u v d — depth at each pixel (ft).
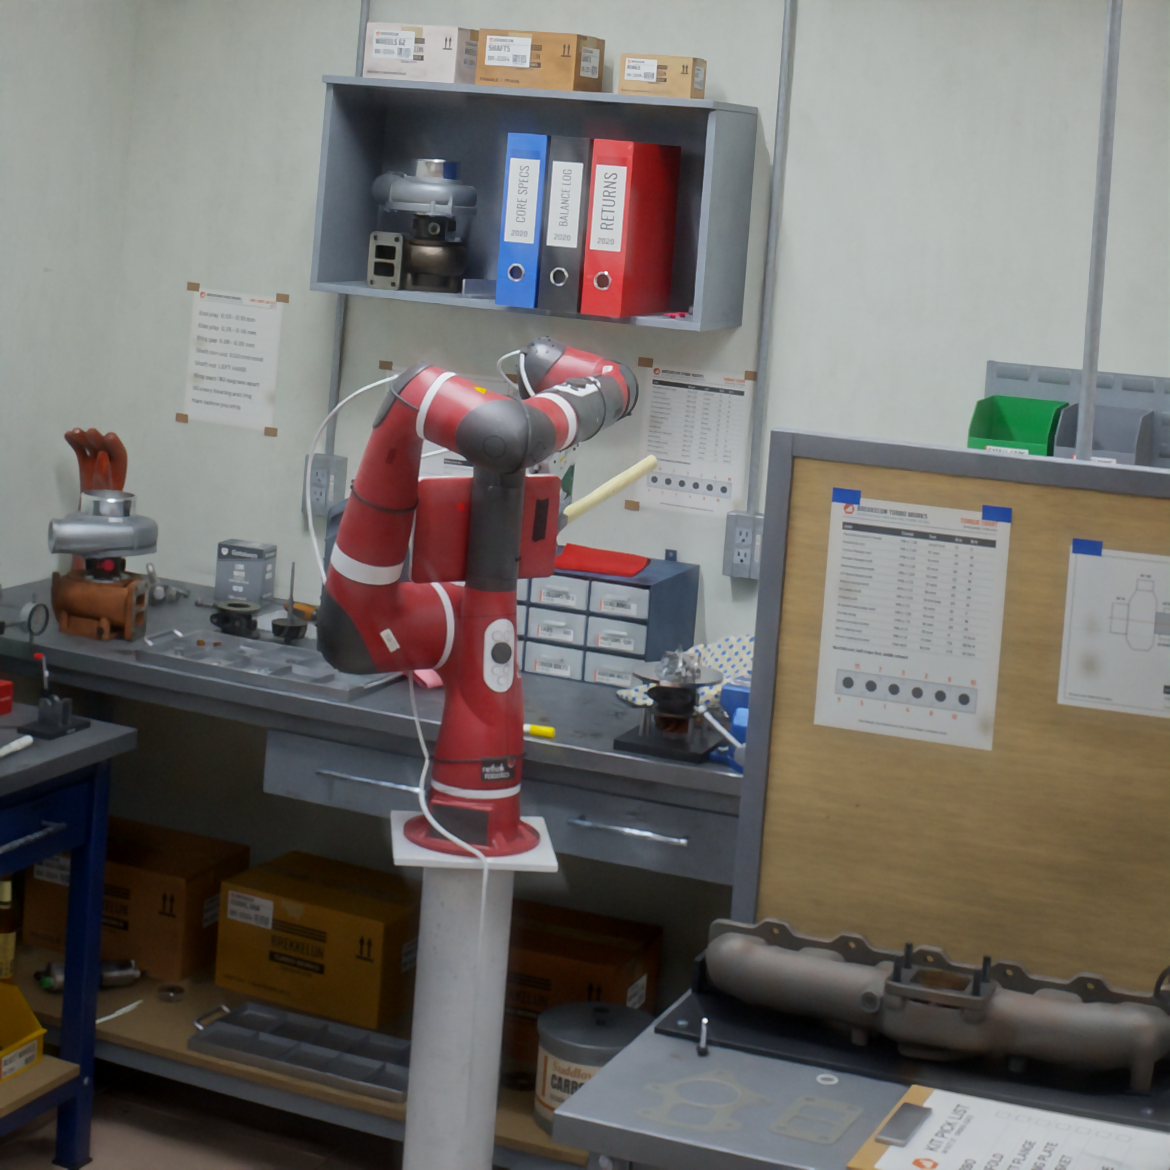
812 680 8.695
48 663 12.950
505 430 10.323
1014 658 8.421
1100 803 8.248
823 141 13.934
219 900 14.074
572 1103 7.115
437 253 14.097
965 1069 7.545
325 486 14.780
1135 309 13.147
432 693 12.665
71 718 12.442
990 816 8.392
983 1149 6.892
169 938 13.659
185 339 15.442
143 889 13.748
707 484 13.989
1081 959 8.210
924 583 8.573
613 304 13.271
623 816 11.703
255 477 15.147
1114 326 13.182
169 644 13.125
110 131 15.528
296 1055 12.612
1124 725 8.246
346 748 12.320
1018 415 13.244
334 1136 12.965
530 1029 12.867
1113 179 13.266
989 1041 7.460
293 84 15.316
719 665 12.686
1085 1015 7.453
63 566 15.174
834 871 8.587
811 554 8.746
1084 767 8.283
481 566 10.998
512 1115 12.053
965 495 8.551
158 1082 13.503
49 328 14.945
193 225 15.500
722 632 13.867
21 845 11.429
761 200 14.043
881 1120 7.127
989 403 13.189
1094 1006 7.492
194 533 15.280
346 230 14.558
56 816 11.950
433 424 10.451
